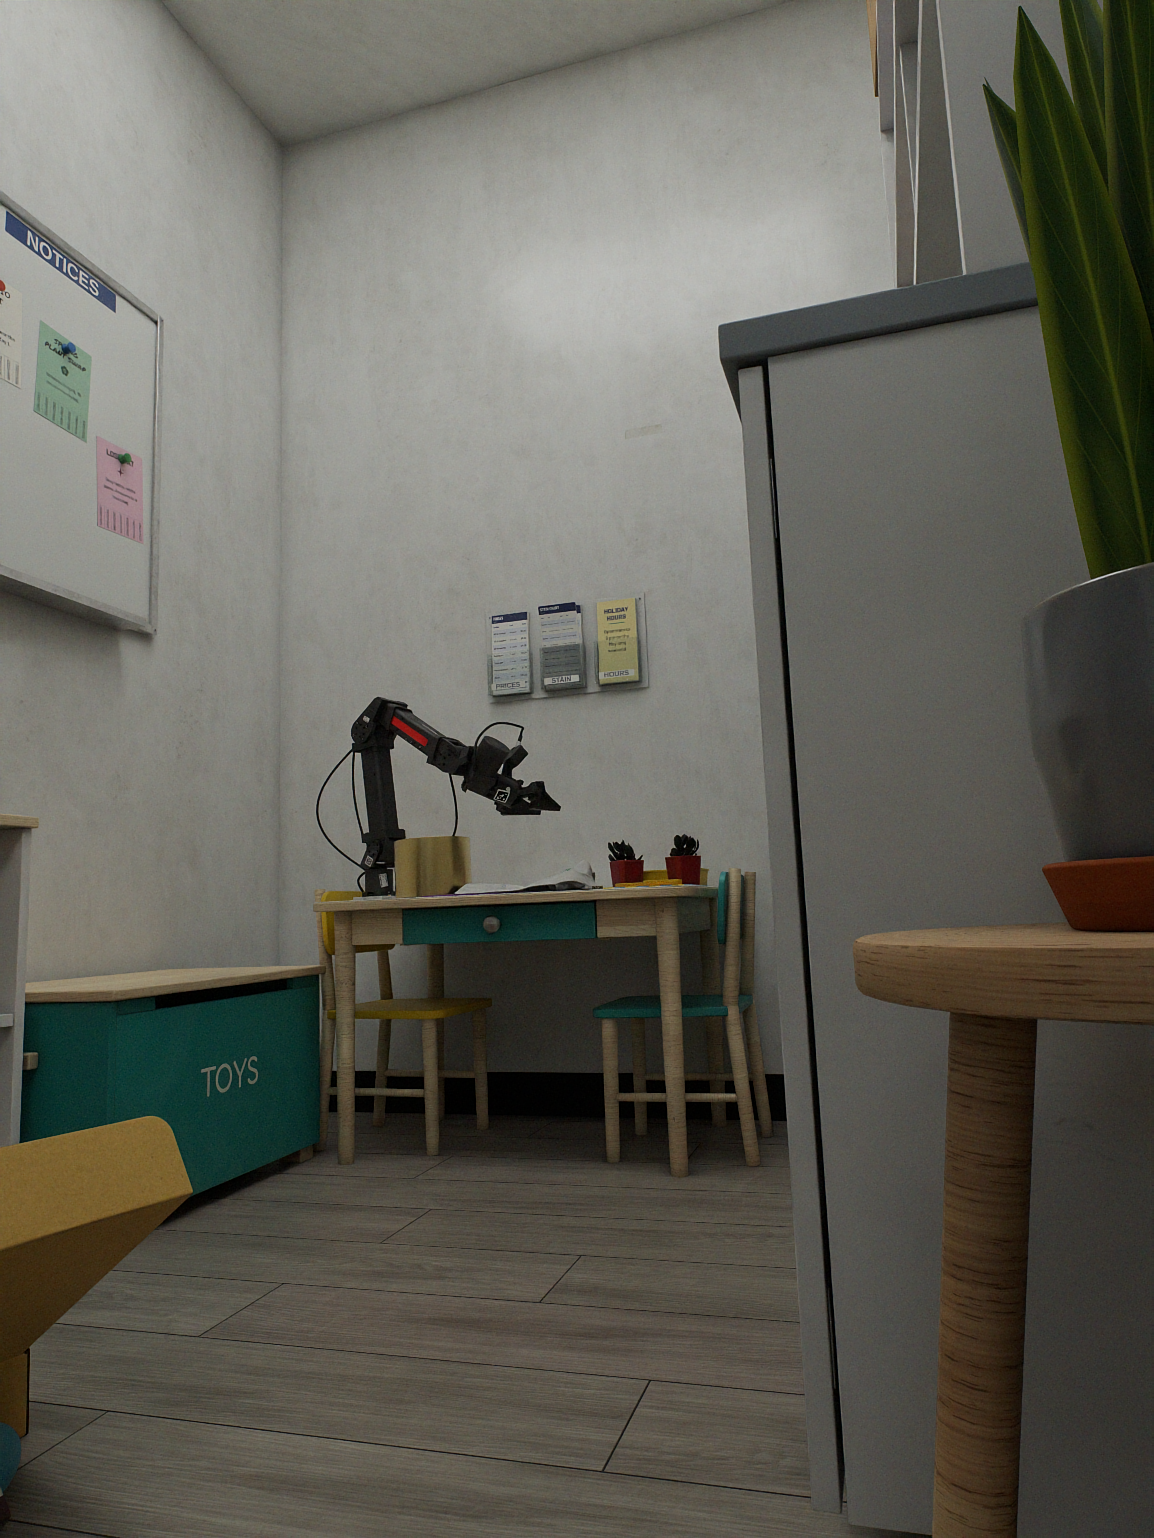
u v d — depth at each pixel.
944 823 0.665
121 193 2.373
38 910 1.982
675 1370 1.074
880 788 0.679
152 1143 0.889
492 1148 2.133
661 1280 1.337
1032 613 0.457
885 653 0.689
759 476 0.733
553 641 2.570
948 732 0.671
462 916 2.037
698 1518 0.812
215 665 2.569
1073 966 0.331
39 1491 0.889
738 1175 1.843
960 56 0.727
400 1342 1.173
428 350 2.833
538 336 2.737
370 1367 1.110
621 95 2.756
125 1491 0.884
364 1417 0.999
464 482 2.747
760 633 0.719
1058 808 0.450
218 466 2.646
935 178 1.134
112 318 2.291
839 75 2.579
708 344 2.591
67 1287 0.905
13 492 1.987
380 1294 1.326
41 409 2.070
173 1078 1.708
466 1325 1.214
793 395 0.731
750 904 2.203
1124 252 0.458
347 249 2.957
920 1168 0.643
